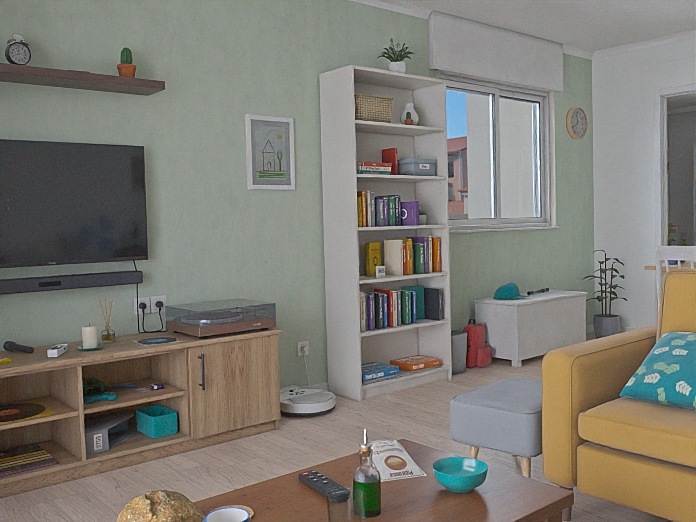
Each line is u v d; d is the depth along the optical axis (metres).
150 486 2.813
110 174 3.331
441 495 1.576
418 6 4.691
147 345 3.114
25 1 3.139
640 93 5.865
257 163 3.943
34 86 3.173
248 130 3.892
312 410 3.733
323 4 4.239
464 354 4.757
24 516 2.539
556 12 4.911
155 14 3.544
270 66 4.001
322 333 4.281
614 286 5.805
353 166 4.001
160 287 3.591
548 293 5.368
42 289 3.123
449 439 3.323
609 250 6.157
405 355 4.692
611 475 2.196
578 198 6.090
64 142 3.190
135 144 3.490
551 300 5.088
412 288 4.564
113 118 3.415
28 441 3.136
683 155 9.540
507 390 2.823
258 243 3.971
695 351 2.282
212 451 3.235
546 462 2.360
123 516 1.375
